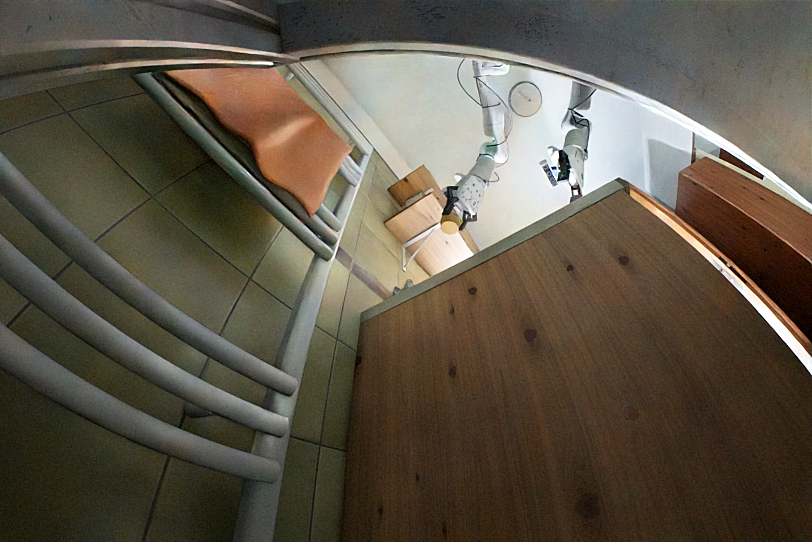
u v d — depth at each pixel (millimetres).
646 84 116
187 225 284
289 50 119
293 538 199
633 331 205
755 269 736
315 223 389
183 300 245
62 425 85
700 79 117
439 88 1624
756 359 97
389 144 1893
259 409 183
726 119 111
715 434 99
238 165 279
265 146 305
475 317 364
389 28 115
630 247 257
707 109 112
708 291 160
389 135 1893
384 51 150
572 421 198
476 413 271
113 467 105
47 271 110
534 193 2229
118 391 141
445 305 418
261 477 150
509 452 217
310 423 323
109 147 190
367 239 766
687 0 73
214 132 270
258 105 350
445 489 227
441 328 392
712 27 79
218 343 177
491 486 203
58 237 85
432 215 908
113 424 84
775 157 113
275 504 151
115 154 198
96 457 97
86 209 157
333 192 712
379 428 337
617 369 197
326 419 351
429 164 2072
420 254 1033
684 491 92
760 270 697
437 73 1542
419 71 1535
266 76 389
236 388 258
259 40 93
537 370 258
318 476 282
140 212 221
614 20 109
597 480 147
